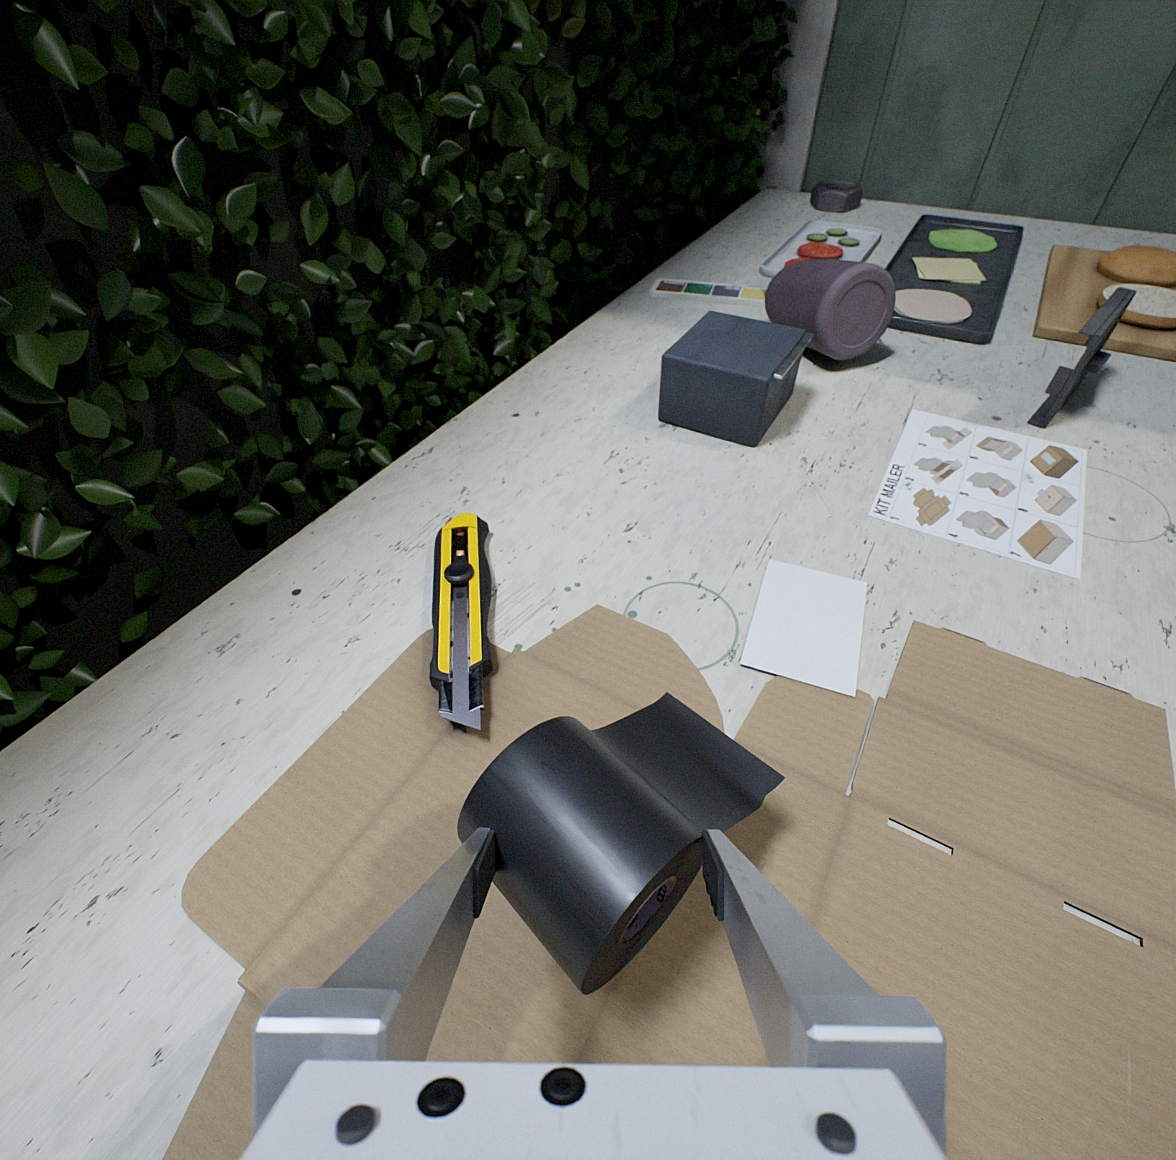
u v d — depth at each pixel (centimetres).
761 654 42.0
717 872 20.2
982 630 43.4
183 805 36.0
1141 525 50.6
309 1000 12.5
